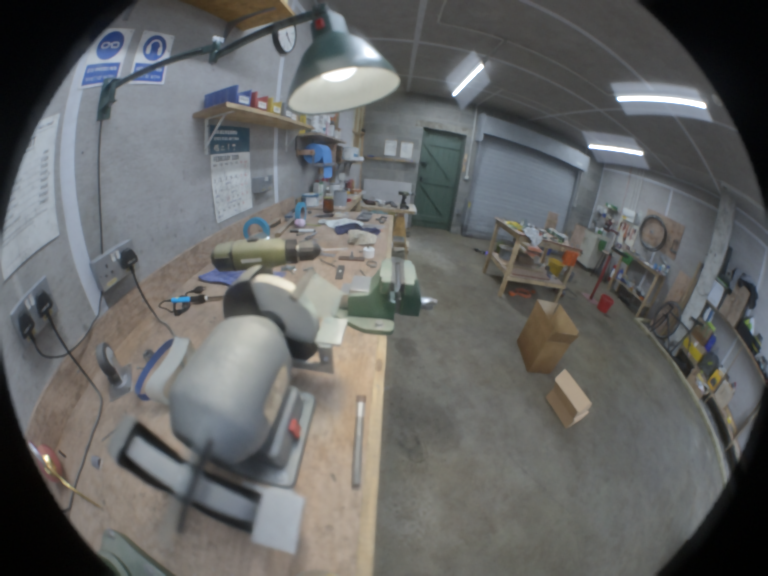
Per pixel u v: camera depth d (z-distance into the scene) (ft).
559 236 7.603
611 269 11.629
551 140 10.313
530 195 13.240
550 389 4.754
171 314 1.632
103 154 0.645
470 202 13.296
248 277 0.940
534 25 2.127
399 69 7.292
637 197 8.487
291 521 0.425
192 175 1.916
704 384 2.764
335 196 5.468
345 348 1.627
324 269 2.618
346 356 1.563
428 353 5.697
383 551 2.015
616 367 5.278
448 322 6.848
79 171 0.454
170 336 1.415
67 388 0.451
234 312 1.038
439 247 12.444
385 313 1.830
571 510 2.140
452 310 7.406
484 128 10.623
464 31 3.503
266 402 0.692
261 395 0.680
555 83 4.708
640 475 2.065
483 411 4.305
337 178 8.026
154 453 0.289
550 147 10.582
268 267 1.390
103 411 0.650
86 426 0.464
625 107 3.354
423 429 3.942
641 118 3.188
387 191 13.797
